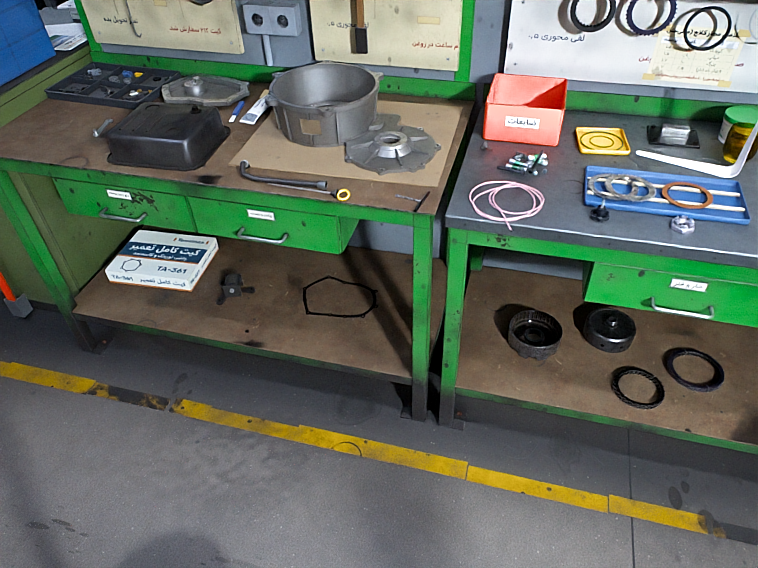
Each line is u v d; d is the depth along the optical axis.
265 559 1.686
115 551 1.717
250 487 1.853
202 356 2.268
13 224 1.895
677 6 1.526
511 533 1.719
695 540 1.690
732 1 1.488
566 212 1.399
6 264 2.304
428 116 1.783
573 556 1.666
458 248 1.476
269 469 1.898
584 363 1.902
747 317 1.388
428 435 1.974
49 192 2.076
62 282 2.092
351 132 1.650
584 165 1.554
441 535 1.721
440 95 1.875
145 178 1.606
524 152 1.614
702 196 1.425
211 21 1.898
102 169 1.615
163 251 2.310
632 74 1.663
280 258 2.350
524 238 1.403
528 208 1.417
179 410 2.081
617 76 1.677
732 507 1.759
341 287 2.210
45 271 2.020
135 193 1.660
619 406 1.774
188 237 2.373
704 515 1.743
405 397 2.093
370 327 2.051
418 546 1.699
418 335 1.729
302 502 1.811
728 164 1.534
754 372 1.855
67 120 1.844
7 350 2.324
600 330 1.933
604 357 1.918
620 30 1.598
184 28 1.939
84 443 1.994
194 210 1.642
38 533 1.766
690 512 1.751
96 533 1.759
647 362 1.897
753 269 1.297
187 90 1.912
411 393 2.106
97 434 2.019
